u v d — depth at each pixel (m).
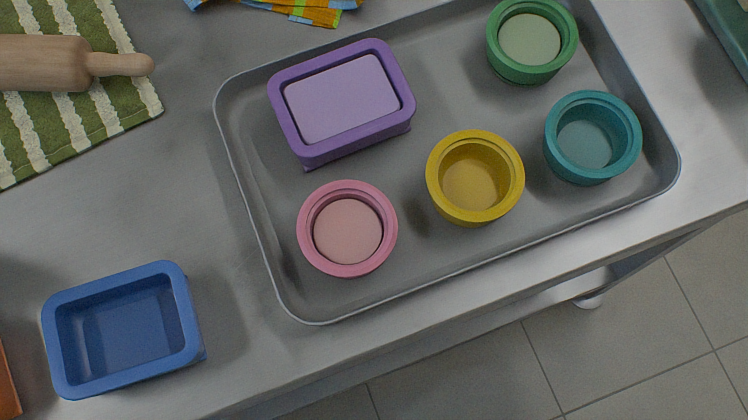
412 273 0.475
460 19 0.537
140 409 0.451
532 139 0.506
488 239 0.483
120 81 0.522
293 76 0.483
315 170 0.500
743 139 0.508
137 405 0.452
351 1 0.542
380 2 0.548
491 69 0.525
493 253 0.477
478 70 0.525
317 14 0.541
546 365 1.317
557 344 1.329
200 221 0.491
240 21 0.543
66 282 0.478
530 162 0.501
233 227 0.490
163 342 0.455
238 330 0.467
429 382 1.309
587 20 0.527
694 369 1.312
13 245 0.487
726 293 1.357
